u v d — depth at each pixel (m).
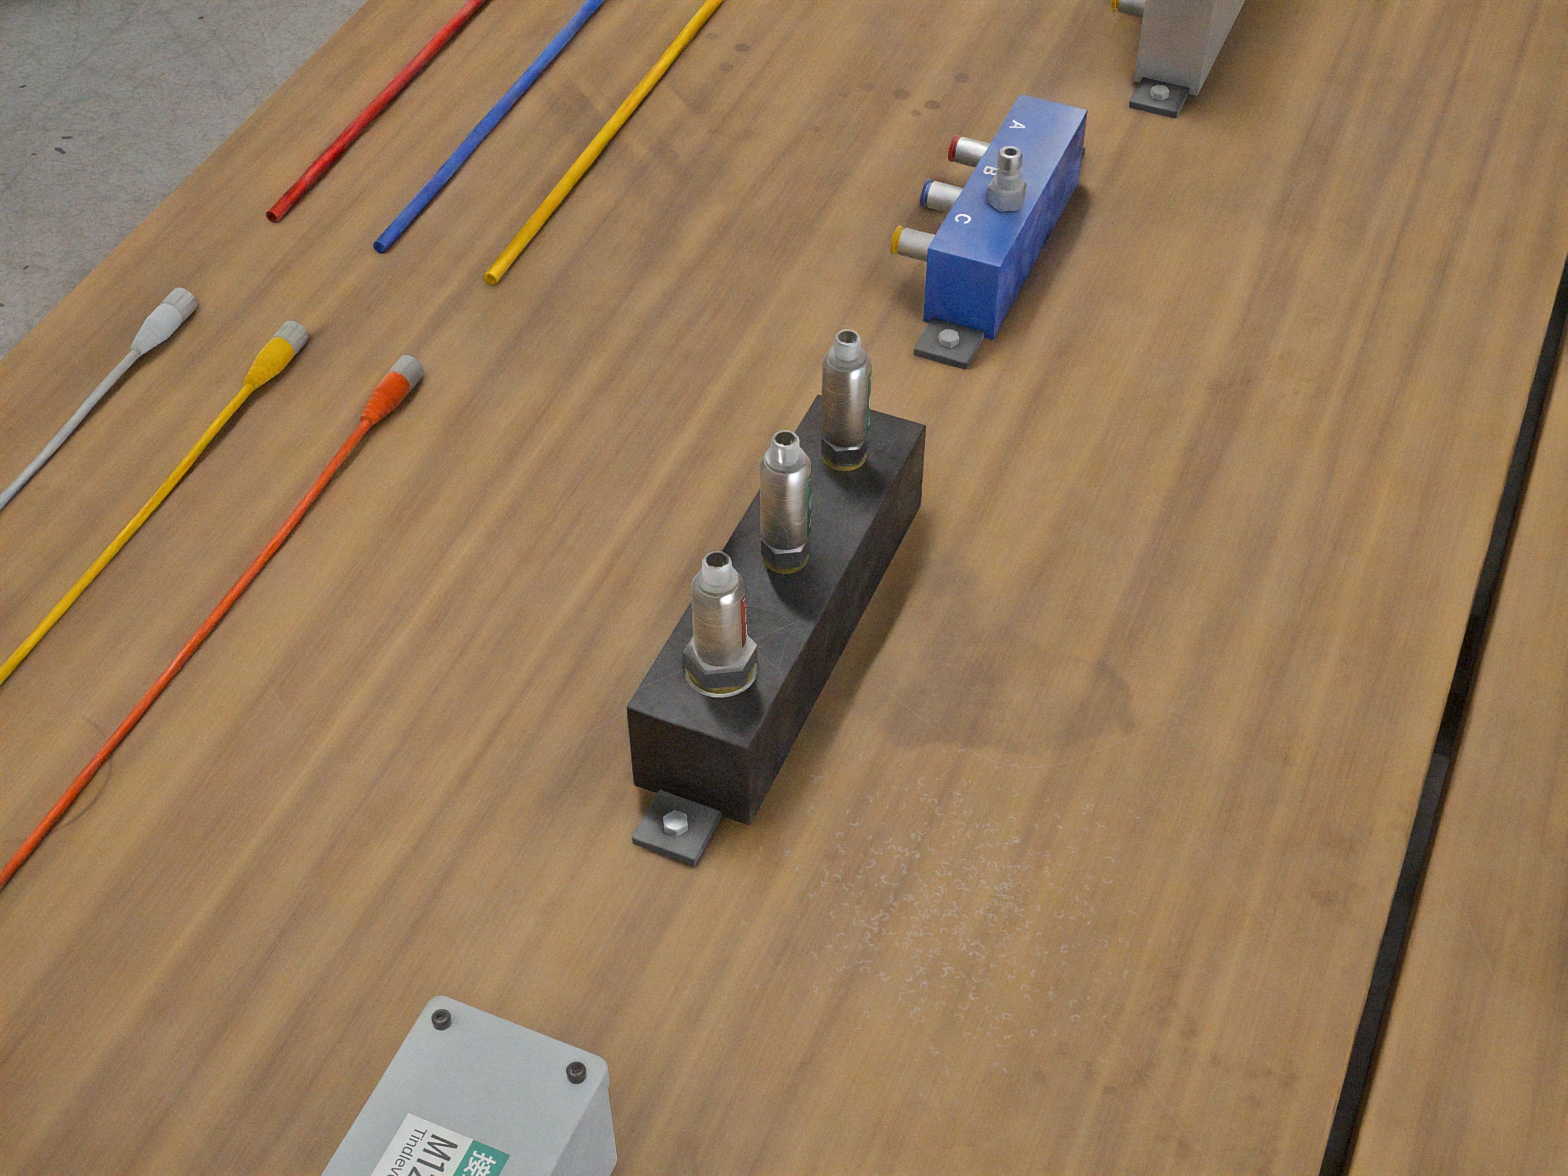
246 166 1.202
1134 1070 0.806
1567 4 1.312
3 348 2.378
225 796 0.896
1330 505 1.013
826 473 0.951
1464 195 1.179
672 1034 0.817
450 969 0.837
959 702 0.930
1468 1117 0.792
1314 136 1.218
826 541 0.922
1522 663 0.944
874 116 1.233
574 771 0.905
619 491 1.021
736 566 0.912
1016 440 1.045
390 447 1.043
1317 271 1.134
